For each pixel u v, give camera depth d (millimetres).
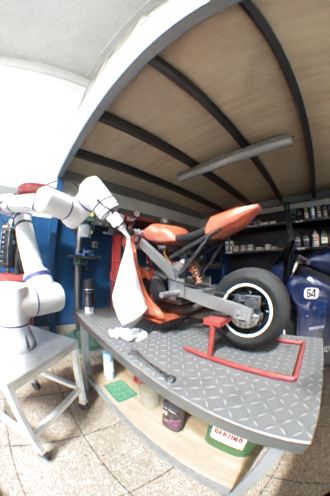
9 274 1132
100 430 525
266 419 175
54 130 1827
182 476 259
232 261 3190
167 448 366
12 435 276
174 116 1123
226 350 508
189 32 430
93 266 2173
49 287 726
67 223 670
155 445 383
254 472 110
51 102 1740
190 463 277
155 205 2967
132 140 1436
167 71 657
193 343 587
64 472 198
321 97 561
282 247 2477
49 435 390
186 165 1866
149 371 404
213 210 3521
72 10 643
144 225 2363
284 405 195
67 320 1863
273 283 431
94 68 1871
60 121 1872
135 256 819
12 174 1506
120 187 2442
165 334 682
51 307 701
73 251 2011
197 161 1765
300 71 459
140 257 2685
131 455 384
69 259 1969
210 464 258
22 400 561
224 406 245
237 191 2469
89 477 211
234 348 515
